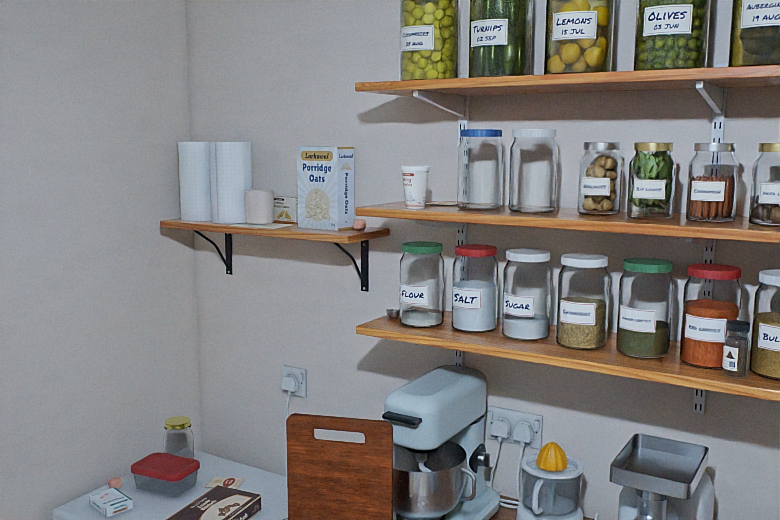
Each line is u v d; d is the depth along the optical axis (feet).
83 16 6.676
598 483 6.053
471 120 6.208
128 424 7.480
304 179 6.660
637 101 5.518
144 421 7.650
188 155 7.194
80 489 7.065
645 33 4.815
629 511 5.156
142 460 7.141
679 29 4.697
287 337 7.527
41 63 6.376
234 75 7.438
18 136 6.256
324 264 7.173
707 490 5.188
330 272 7.149
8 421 6.393
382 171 6.710
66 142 6.638
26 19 6.230
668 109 5.415
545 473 5.682
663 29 4.726
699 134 5.331
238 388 7.965
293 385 7.436
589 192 5.186
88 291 6.958
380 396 7.039
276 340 7.606
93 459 7.161
